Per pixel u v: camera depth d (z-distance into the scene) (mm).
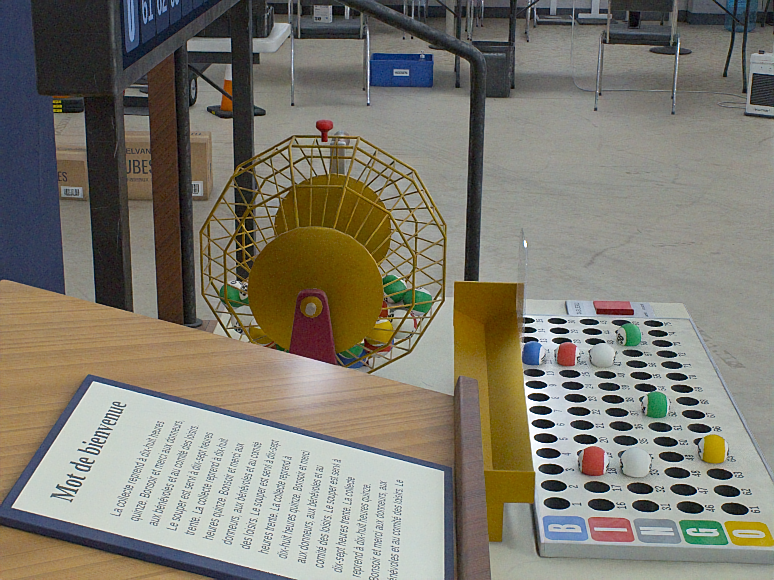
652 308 2217
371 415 1086
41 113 2961
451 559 888
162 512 848
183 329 1151
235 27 2059
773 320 4503
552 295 4724
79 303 1145
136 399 988
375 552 870
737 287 4835
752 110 7891
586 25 11779
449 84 8818
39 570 766
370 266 1584
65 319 1106
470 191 3025
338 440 1012
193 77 7935
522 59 9878
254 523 865
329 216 1842
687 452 1655
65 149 6024
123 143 1242
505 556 1440
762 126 7624
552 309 2206
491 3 12162
